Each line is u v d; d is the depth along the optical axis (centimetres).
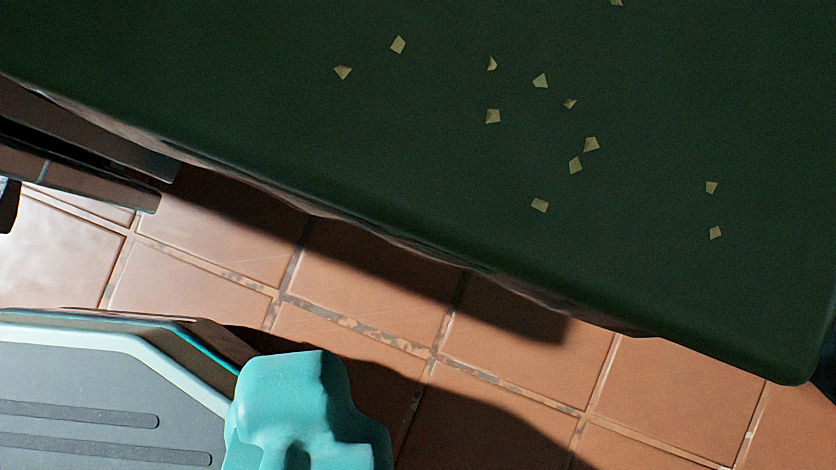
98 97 23.6
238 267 85.1
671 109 23.6
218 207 85.3
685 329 23.4
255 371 12.1
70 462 58.3
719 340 23.4
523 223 23.4
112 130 30.0
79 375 58.5
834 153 23.5
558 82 23.6
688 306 23.4
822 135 23.6
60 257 85.0
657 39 23.6
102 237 85.1
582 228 23.4
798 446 84.5
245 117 23.5
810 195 23.5
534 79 23.6
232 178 85.4
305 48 23.6
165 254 85.2
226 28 23.6
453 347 84.7
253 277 85.0
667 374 84.7
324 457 11.3
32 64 23.6
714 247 23.4
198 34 23.6
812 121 23.6
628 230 23.4
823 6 23.7
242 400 11.6
